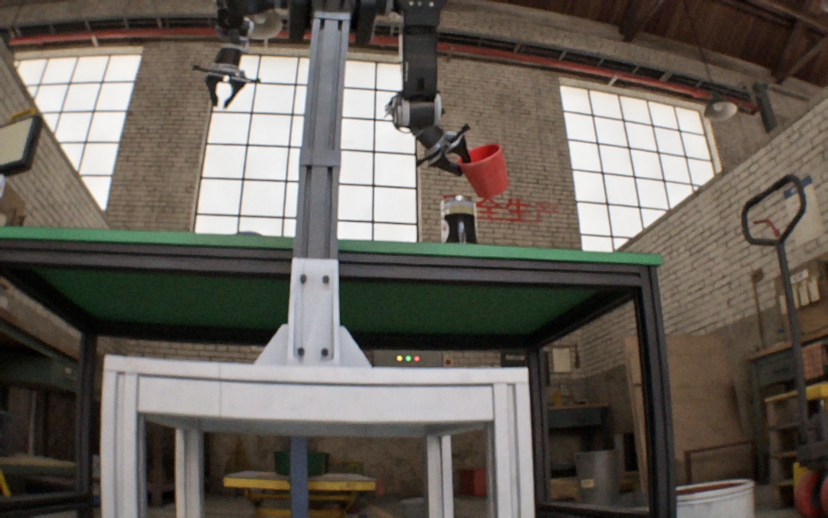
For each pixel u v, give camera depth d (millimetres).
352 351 763
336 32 919
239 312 1555
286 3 954
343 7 951
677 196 8021
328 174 846
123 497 491
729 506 1124
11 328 1934
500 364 6465
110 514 481
